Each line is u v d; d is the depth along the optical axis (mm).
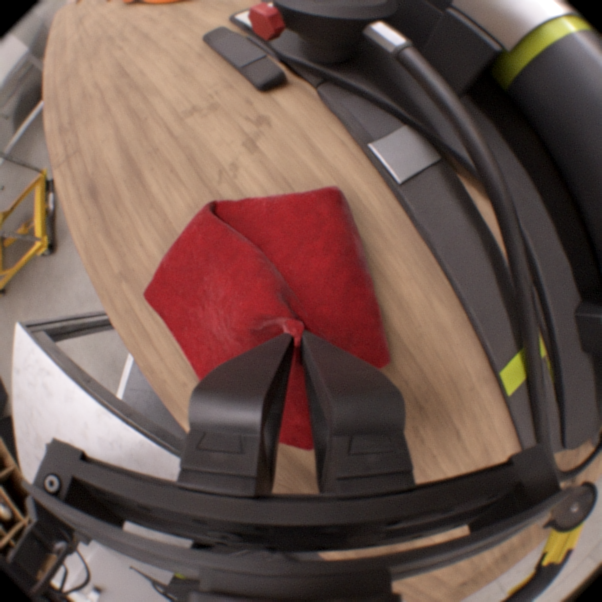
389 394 72
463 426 170
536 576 91
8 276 889
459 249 154
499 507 54
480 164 103
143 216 160
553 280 144
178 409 166
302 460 169
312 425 108
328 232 141
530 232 142
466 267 154
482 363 168
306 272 145
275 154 160
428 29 99
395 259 164
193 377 165
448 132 139
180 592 459
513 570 274
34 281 1036
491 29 60
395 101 137
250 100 157
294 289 149
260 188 161
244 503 53
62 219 1026
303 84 157
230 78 156
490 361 163
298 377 159
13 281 1031
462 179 162
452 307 166
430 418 169
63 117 152
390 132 148
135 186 159
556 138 88
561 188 141
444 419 170
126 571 651
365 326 144
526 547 187
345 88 148
